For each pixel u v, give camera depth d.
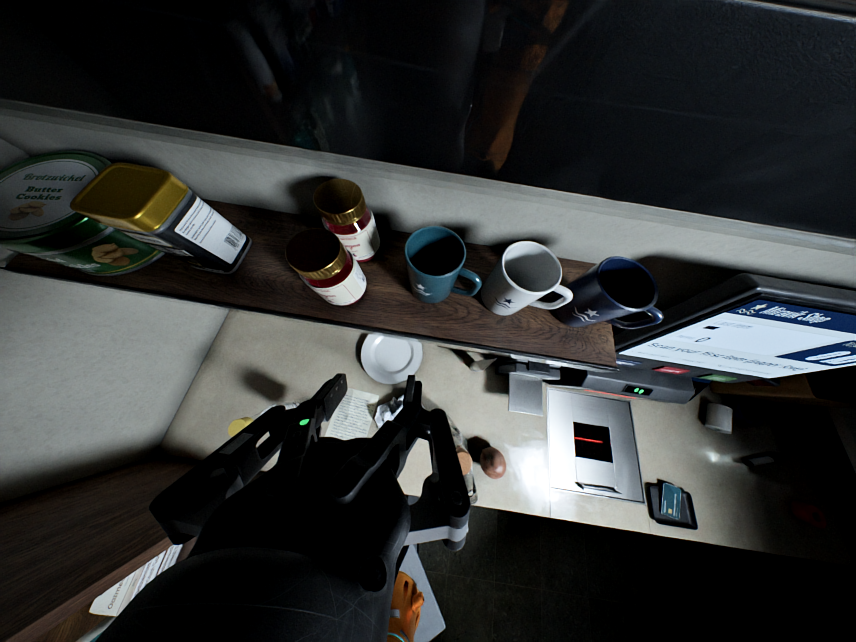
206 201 0.353
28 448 0.361
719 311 0.273
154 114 0.052
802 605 1.215
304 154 0.248
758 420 0.629
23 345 0.340
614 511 0.555
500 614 1.133
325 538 0.070
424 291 0.268
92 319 0.406
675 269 0.339
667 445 0.616
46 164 0.265
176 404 0.573
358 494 0.081
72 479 0.414
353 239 0.268
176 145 0.264
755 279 0.243
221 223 0.282
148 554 0.309
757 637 1.160
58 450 0.392
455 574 1.176
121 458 0.481
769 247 0.271
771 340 0.308
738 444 0.628
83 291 0.390
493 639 1.101
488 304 0.302
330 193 0.240
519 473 0.572
